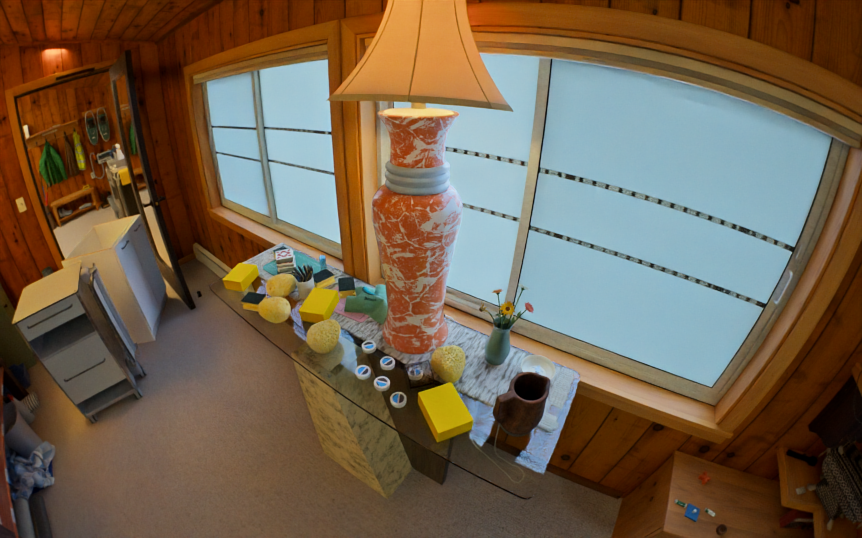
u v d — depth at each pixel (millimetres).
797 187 541
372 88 658
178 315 2316
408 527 1187
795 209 563
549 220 1055
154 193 1868
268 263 1627
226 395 1737
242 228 2113
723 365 844
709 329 845
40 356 1023
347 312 1325
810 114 414
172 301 2462
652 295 936
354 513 1232
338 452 1357
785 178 558
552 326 1213
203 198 2447
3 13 574
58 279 1207
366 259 1500
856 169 360
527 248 1144
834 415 465
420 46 657
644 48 625
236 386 1806
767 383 658
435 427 838
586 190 942
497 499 1300
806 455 565
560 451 1319
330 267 1616
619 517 1107
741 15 419
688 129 692
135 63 1957
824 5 258
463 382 1038
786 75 404
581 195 958
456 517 1230
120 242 1733
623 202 888
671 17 527
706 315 839
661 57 602
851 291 430
